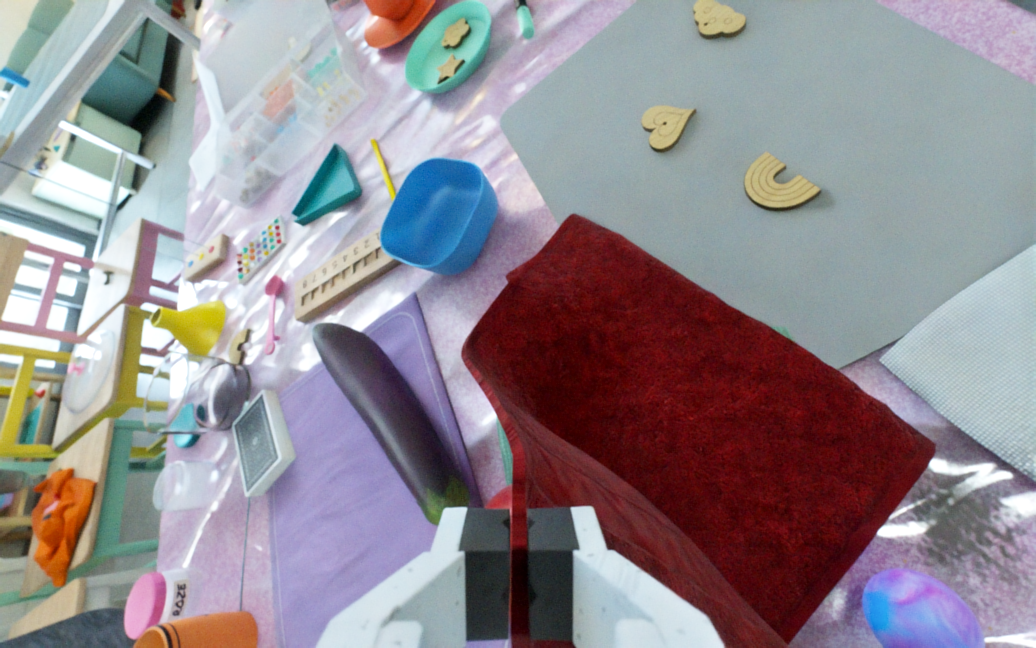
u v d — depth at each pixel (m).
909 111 0.244
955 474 0.192
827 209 0.248
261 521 0.402
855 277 0.231
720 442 0.230
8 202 2.962
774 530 0.209
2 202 2.949
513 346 0.279
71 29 2.120
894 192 0.235
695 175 0.295
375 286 0.429
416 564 0.074
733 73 0.306
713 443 0.232
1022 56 0.229
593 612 0.073
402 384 0.337
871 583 0.179
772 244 0.257
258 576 0.382
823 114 0.266
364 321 0.420
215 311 0.554
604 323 0.279
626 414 0.258
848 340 0.224
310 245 0.511
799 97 0.277
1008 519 0.180
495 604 0.079
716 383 0.240
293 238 0.536
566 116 0.372
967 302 0.204
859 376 0.220
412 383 0.362
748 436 0.225
